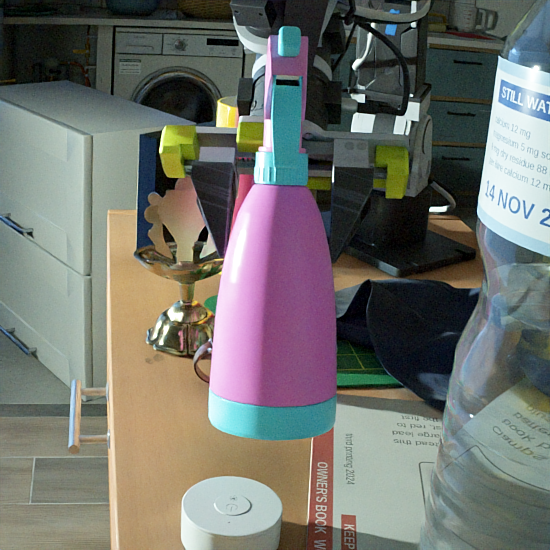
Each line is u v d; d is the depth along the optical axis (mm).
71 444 826
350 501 519
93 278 2292
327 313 510
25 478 2048
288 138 477
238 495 482
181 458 556
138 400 620
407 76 617
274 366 496
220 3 3981
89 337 2345
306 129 566
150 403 617
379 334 718
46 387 2468
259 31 569
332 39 616
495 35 4750
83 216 2205
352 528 494
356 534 489
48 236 2383
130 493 516
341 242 536
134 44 3875
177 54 3929
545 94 300
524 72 308
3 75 3964
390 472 551
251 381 499
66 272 2336
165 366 671
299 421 502
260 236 498
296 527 498
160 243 653
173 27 3935
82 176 2166
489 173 338
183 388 641
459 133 4302
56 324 2466
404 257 913
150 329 724
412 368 683
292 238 497
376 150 574
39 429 2259
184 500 474
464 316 791
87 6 4300
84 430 2277
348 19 586
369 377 674
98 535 1878
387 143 573
